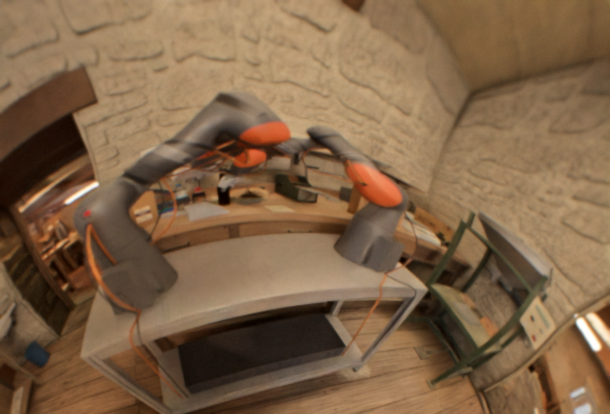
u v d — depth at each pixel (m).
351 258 0.567
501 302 0.611
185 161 0.127
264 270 0.536
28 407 1.207
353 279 0.535
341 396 1.240
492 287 0.627
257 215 0.571
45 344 1.393
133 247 0.336
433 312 1.480
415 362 1.349
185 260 0.570
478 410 1.214
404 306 0.698
